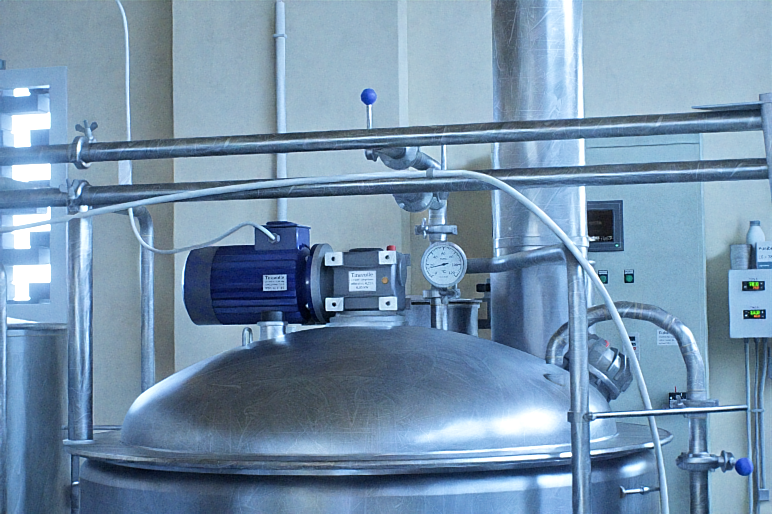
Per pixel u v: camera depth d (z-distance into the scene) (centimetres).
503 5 308.4
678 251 538.4
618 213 543.8
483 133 256.3
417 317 304.9
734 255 563.3
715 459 261.3
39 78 654.7
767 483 569.9
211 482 240.4
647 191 542.3
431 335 276.5
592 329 305.7
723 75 581.6
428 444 243.0
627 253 543.0
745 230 576.6
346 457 238.3
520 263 271.5
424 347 266.8
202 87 619.2
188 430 253.9
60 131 650.9
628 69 591.0
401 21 604.5
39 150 277.4
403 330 278.9
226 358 274.7
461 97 607.6
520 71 305.1
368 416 243.9
